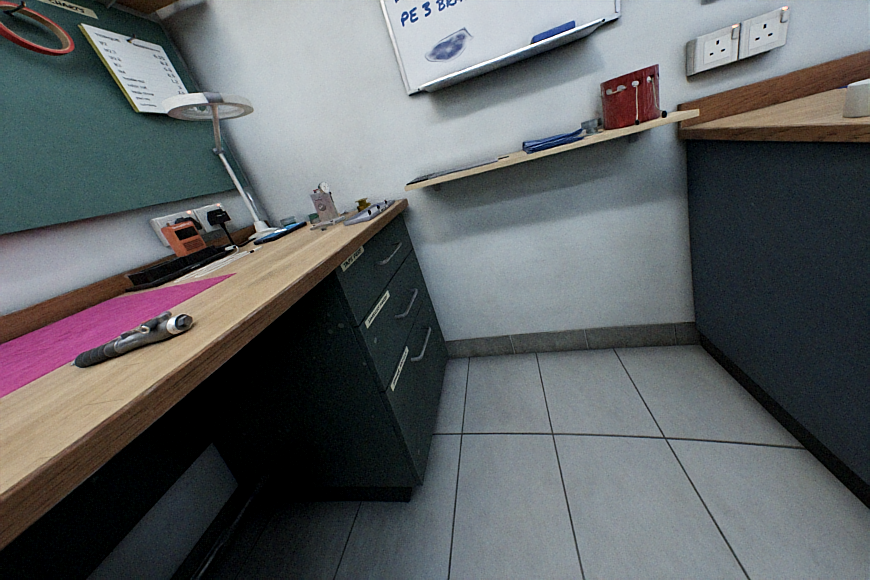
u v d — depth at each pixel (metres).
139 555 0.667
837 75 0.675
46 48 0.646
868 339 0.491
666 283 0.911
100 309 0.592
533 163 0.860
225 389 0.722
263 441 0.765
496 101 0.821
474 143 0.871
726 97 0.714
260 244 0.837
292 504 0.844
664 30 0.708
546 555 0.613
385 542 0.703
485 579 0.608
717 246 0.746
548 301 1.008
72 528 0.581
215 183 0.918
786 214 0.556
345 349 0.611
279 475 0.801
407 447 0.680
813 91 0.689
